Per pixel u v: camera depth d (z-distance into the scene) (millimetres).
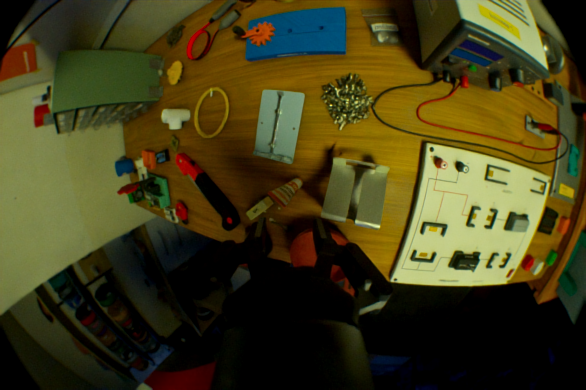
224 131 351
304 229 351
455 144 195
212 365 226
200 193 442
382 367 1399
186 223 511
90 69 180
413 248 259
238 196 391
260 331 55
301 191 328
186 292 1460
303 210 339
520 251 143
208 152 387
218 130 342
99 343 578
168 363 187
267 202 343
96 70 197
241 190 382
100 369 432
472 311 949
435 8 80
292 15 205
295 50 229
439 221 227
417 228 247
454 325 1075
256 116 313
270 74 276
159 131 445
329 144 281
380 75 212
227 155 367
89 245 456
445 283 245
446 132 197
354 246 136
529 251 134
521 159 127
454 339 1111
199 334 1394
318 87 256
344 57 222
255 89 296
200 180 390
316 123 278
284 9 218
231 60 292
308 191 322
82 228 429
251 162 349
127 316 849
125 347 775
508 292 693
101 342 547
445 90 175
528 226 127
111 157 555
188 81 347
